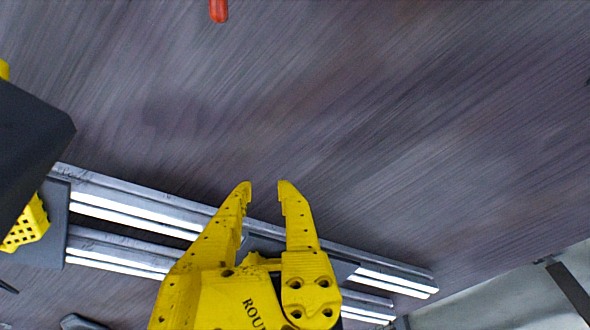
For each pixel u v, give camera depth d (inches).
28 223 10.55
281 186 6.54
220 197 13.08
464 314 81.14
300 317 3.94
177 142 11.15
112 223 13.81
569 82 10.37
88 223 13.73
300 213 5.83
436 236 15.65
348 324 21.98
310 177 12.59
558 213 14.93
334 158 12.00
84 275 16.36
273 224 14.40
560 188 13.77
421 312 79.08
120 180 12.07
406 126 11.20
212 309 3.79
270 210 13.76
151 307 18.96
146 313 19.43
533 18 8.96
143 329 20.88
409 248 16.22
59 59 9.05
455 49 9.44
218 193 12.92
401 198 13.68
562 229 15.80
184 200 12.86
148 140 11.04
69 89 9.66
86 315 19.21
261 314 3.74
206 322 3.67
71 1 8.10
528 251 16.97
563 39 9.41
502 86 10.34
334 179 12.73
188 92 9.92
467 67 9.84
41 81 9.45
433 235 15.58
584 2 8.75
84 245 13.24
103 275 16.44
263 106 10.38
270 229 14.02
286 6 8.43
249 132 11.03
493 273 18.34
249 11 8.47
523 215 14.89
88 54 9.00
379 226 14.89
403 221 14.74
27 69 9.19
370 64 9.62
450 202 14.01
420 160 12.29
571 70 10.09
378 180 12.89
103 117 10.35
